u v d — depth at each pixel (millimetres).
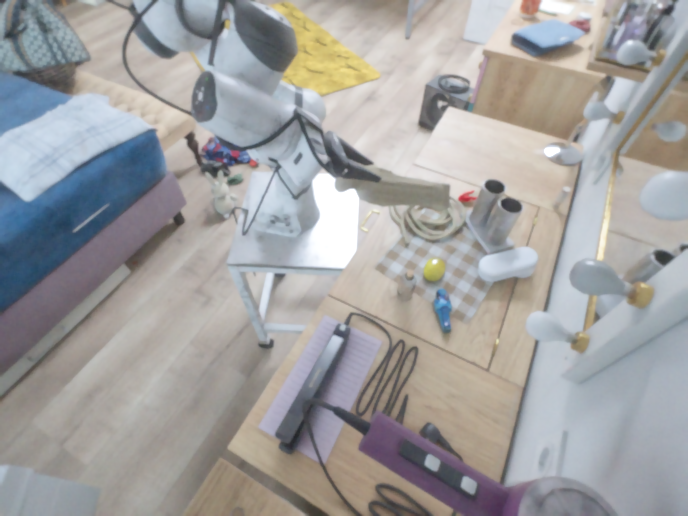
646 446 375
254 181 1311
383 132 2556
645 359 439
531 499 302
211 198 2023
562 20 1621
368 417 757
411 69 3053
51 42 1786
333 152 624
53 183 1373
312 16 3633
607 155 948
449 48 3267
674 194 323
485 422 752
